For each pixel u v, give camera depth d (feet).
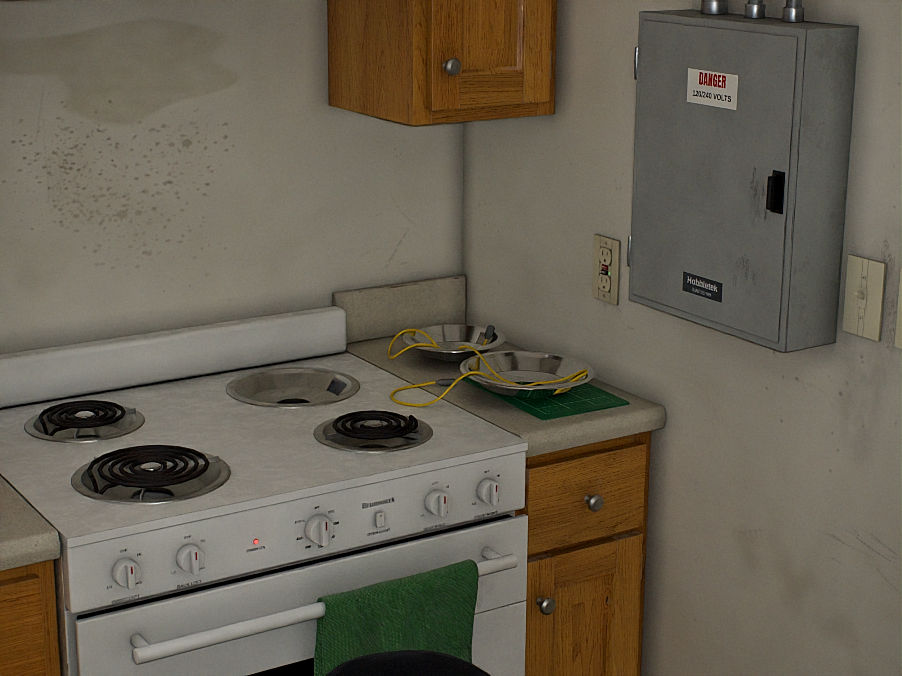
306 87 9.680
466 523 8.437
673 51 7.975
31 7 8.687
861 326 7.605
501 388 8.942
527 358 9.496
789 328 7.592
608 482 8.929
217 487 7.723
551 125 9.525
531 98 9.278
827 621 8.104
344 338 9.941
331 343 9.897
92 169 9.079
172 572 7.449
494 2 8.999
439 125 10.245
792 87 7.314
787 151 7.397
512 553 8.472
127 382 9.225
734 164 7.712
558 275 9.674
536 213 9.781
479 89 9.074
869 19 7.327
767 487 8.348
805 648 8.270
